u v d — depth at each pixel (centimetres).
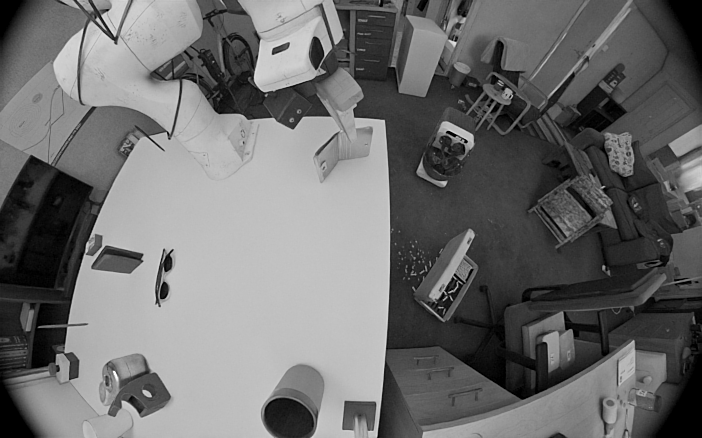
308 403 15.8
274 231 35.1
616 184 94.2
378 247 33.8
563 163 154.6
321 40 12.8
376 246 33.9
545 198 116.7
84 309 23.2
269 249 33.6
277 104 19.7
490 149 154.8
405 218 125.3
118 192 39.9
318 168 33.9
